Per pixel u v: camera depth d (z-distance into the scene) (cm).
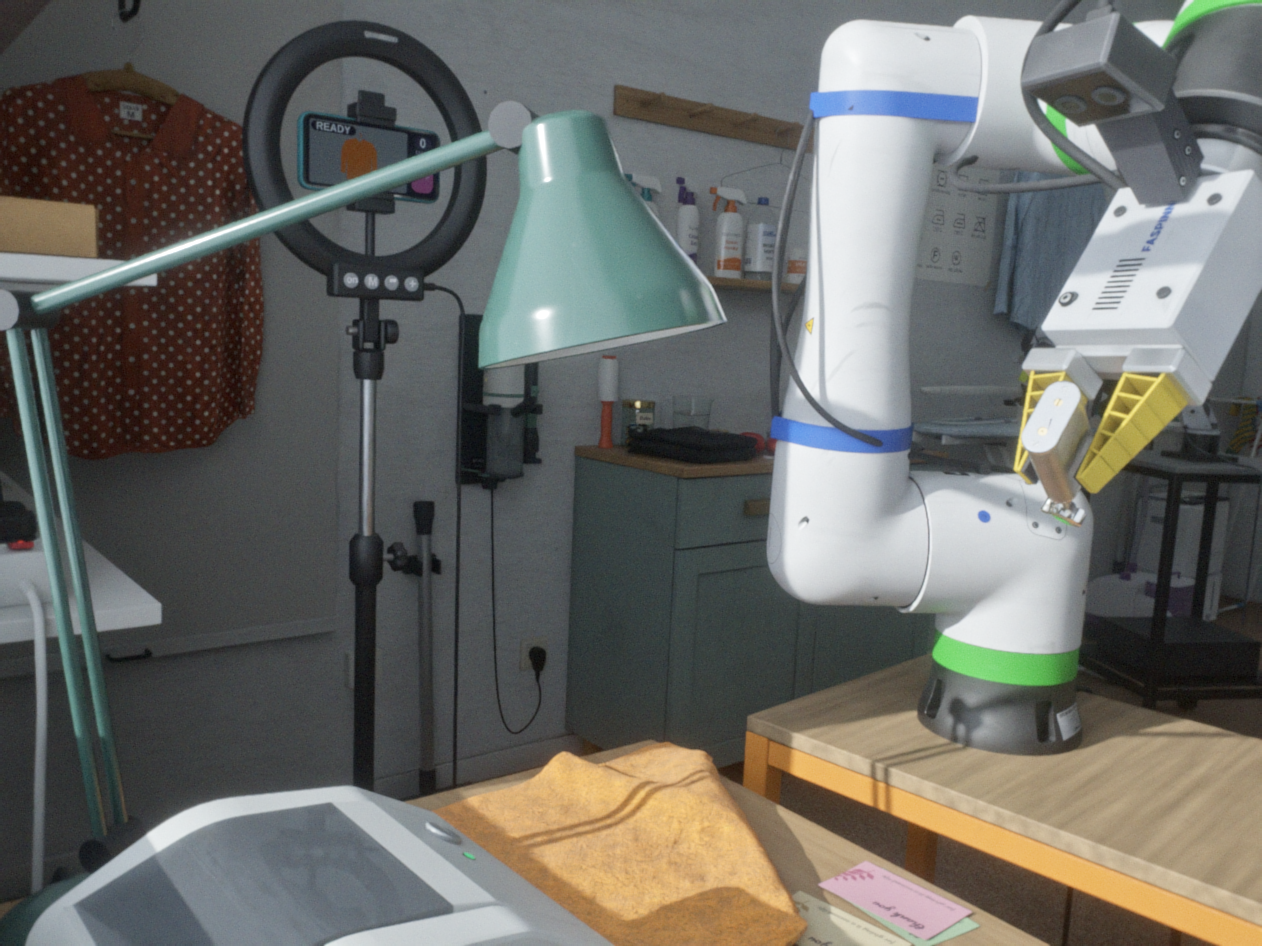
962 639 102.3
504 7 240.0
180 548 209.9
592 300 47.1
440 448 245.6
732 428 300.6
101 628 89.0
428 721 243.7
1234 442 454.1
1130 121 45.6
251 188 103.1
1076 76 43.4
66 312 182.1
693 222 263.4
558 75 250.9
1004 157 93.3
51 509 60.1
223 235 56.1
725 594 249.4
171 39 196.4
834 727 105.0
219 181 193.9
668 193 275.4
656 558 243.9
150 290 190.9
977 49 89.7
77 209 87.5
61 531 118.8
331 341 222.8
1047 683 100.2
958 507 98.2
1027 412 48.6
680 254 50.4
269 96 101.2
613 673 259.1
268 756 230.6
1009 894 221.0
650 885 71.7
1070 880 84.6
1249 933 75.6
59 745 204.7
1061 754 100.7
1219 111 46.4
